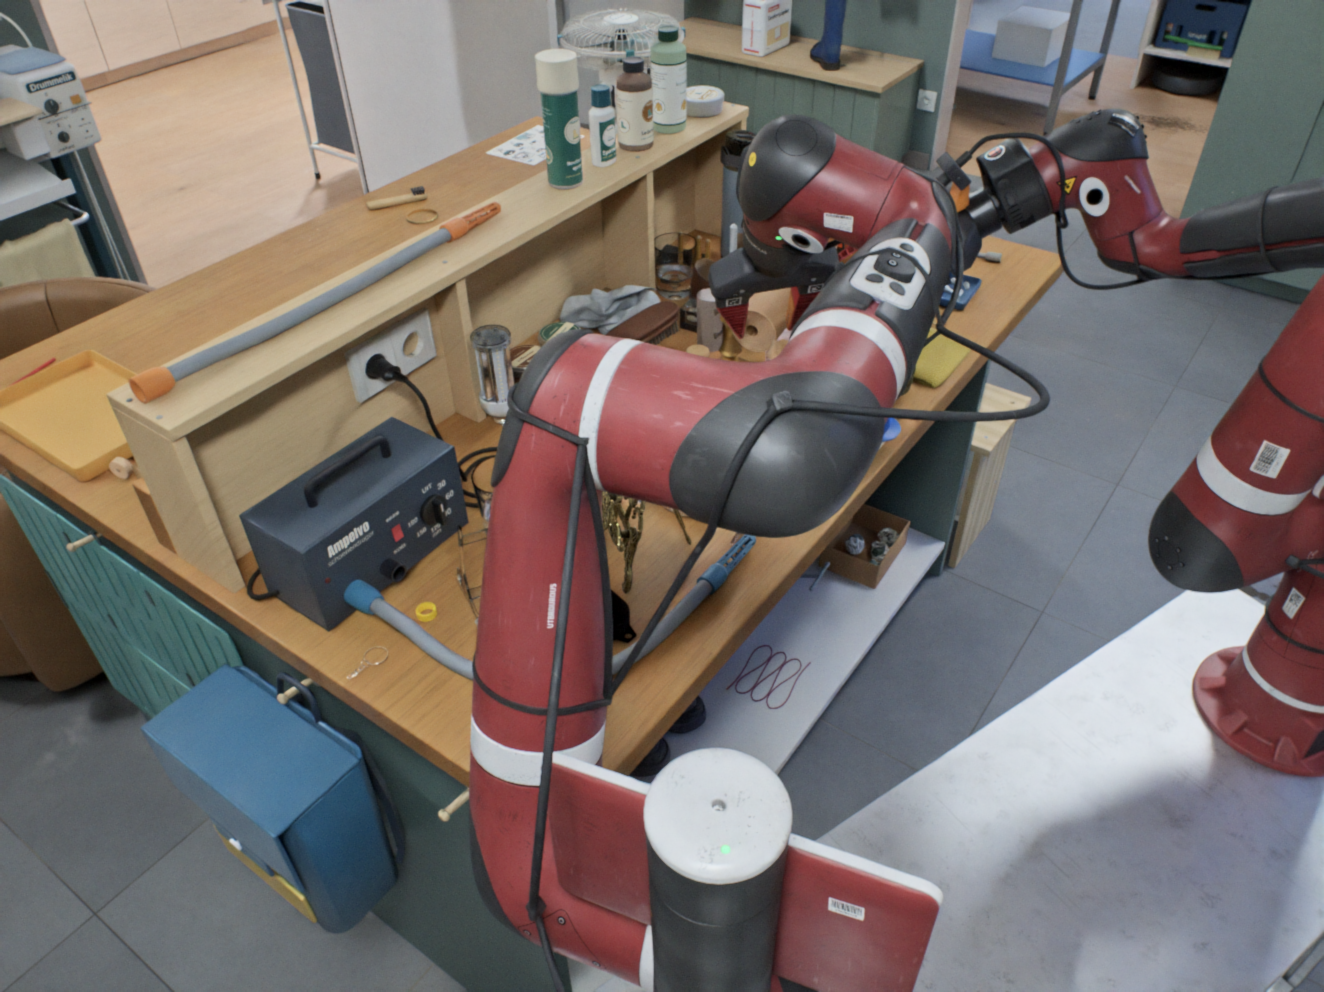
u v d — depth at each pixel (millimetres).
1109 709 1352
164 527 1352
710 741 2076
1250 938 1113
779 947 660
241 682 1391
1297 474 975
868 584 2401
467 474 1501
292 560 1208
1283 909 1138
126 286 2436
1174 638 1445
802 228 959
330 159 4751
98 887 1979
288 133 5010
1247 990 1071
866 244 826
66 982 1839
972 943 1113
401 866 1633
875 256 781
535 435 658
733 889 538
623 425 630
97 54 5449
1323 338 894
